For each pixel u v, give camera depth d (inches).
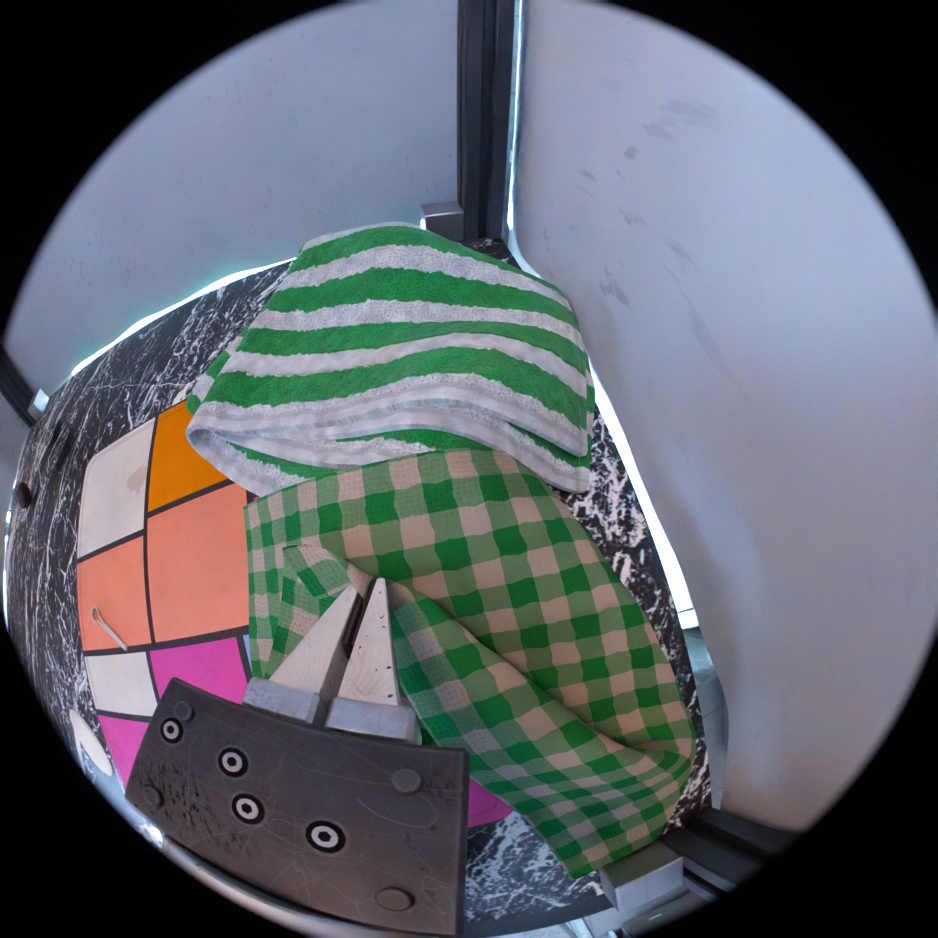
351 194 11.53
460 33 4.80
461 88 7.36
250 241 11.55
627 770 4.42
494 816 4.98
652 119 3.76
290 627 5.69
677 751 4.74
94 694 4.67
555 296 9.99
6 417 6.54
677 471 6.93
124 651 5.73
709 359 5.24
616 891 2.84
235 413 7.39
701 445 6.00
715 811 4.16
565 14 2.63
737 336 4.40
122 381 10.27
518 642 6.48
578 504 8.17
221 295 12.22
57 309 7.36
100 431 9.12
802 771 2.57
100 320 10.14
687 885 2.32
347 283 8.73
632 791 4.70
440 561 6.03
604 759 4.50
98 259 7.50
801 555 3.90
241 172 8.33
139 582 6.72
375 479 6.20
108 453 8.53
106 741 3.92
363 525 5.98
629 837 4.39
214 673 6.01
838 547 3.11
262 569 6.82
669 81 2.57
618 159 5.62
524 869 4.24
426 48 5.78
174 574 6.96
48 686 3.70
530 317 9.08
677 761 4.56
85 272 7.28
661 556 11.55
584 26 2.80
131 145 3.52
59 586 6.09
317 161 9.54
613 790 4.71
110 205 5.49
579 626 6.42
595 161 6.57
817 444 3.38
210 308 11.84
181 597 6.72
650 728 5.57
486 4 3.12
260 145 7.62
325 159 9.60
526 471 7.29
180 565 7.08
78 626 5.68
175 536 7.41
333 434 7.11
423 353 7.62
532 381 7.72
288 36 3.03
